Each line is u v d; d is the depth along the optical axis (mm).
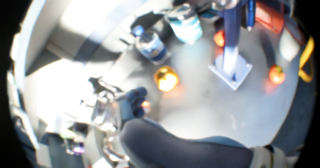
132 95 104
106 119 171
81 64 316
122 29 333
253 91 190
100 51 338
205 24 366
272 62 170
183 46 373
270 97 152
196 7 389
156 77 307
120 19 299
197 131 232
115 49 372
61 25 166
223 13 109
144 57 455
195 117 251
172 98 309
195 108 261
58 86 282
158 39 316
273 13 123
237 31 120
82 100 314
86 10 200
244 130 168
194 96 277
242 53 242
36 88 163
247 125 169
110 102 186
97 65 367
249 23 143
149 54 334
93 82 404
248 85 204
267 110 147
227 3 70
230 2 67
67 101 356
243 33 259
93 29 265
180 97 297
